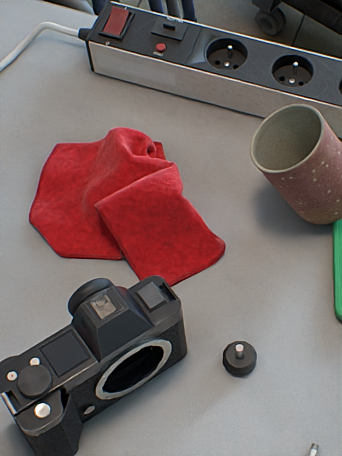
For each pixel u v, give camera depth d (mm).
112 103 959
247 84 913
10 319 841
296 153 879
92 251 872
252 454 781
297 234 884
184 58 927
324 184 824
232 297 852
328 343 830
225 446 784
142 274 860
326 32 1990
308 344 829
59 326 838
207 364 820
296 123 852
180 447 784
